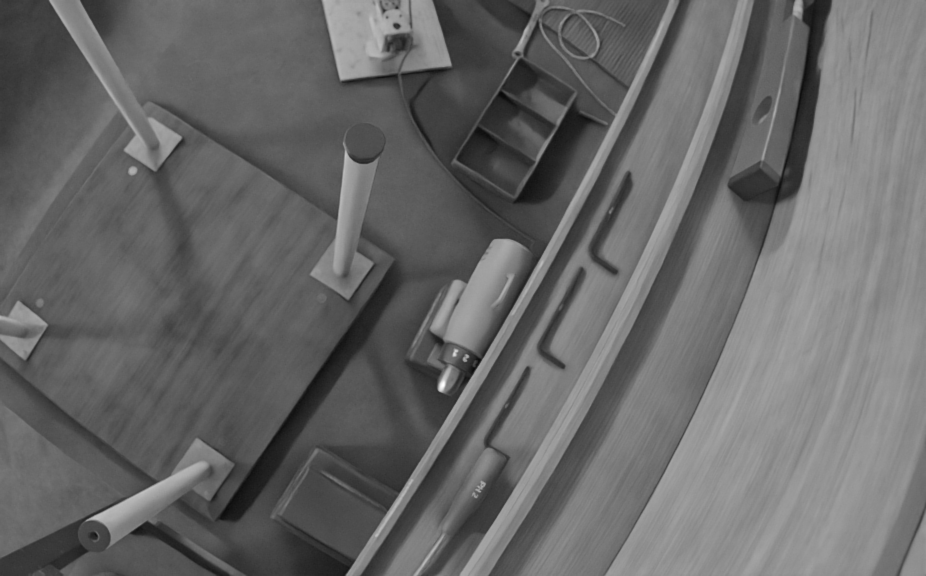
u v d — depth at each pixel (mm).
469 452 679
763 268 434
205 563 1155
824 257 347
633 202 721
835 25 432
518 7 1028
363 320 952
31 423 912
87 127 1855
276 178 972
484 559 404
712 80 751
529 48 1018
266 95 988
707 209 451
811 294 347
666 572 347
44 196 1824
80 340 913
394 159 983
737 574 278
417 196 977
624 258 712
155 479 894
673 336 437
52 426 913
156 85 983
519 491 424
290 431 928
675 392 432
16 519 1705
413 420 937
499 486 676
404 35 925
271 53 997
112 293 923
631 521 420
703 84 749
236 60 993
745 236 450
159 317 922
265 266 937
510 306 719
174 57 990
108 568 1118
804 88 469
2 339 904
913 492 186
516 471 679
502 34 1019
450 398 943
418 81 1001
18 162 1834
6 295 933
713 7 769
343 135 984
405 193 977
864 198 314
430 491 673
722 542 310
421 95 998
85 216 935
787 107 412
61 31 1894
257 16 1005
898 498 188
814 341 321
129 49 1892
